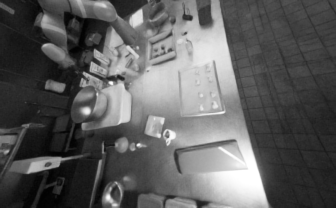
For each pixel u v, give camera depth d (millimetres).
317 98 1257
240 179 641
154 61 1152
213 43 952
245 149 666
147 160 916
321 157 1142
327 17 1428
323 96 1245
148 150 937
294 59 1428
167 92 1017
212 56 922
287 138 1258
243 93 1548
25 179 2101
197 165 723
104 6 1093
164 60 1142
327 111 1206
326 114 1203
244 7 1903
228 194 646
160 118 948
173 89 998
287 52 1477
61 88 3673
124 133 1103
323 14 1451
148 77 1175
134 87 1225
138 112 1100
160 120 931
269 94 1426
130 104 1134
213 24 1004
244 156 659
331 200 1071
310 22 1476
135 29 1524
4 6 3316
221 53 896
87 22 4758
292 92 1346
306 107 1268
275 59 1507
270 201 1193
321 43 1376
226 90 801
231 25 1912
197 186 718
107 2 1121
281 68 1453
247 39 1733
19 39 3389
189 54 1028
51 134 2950
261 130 1361
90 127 1066
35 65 3542
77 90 3595
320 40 1388
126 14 3576
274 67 1486
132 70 1319
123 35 1369
